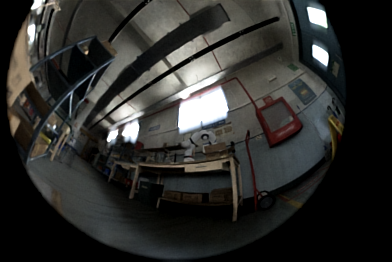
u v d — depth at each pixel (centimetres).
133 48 272.8
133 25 204.1
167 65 274.5
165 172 179.5
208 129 214.3
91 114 439.9
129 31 208.9
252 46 227.0
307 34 56.2
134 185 115.9
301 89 104.1
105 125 650.8
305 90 94.4
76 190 30.8
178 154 209.1
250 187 78.1
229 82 278.3
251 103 186.0
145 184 115.7
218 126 203.4
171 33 181.9
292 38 107.2
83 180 71.3
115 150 360.2
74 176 61.0
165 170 175.0
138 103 429.6
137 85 364.7
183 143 144.5
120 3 177.5
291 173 44.9
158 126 335.1
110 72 334.9
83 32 222.3
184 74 318.6
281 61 167.5
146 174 205.3
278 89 153.2
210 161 95.2
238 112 194.7
